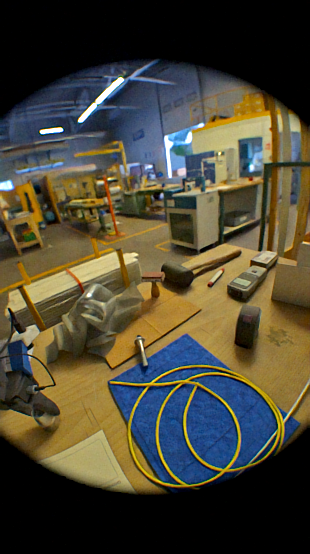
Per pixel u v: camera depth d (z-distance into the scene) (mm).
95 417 284
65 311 1593
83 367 376
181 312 474
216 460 206
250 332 339
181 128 10247
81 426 272
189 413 268
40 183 9059
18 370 241
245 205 3616
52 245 4924
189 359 352
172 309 489
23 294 1285
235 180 3452
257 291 507
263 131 5082
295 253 910
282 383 282
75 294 1599
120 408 289
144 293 575
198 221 2724
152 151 13033
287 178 794
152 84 10319
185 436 238
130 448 236
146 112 11837
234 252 695
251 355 341
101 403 304
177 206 2903
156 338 411
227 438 228
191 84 8406
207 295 527
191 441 233
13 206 9000
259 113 4900
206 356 352
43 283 1813
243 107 5487
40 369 382
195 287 571
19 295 1615
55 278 1872
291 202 5486
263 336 374
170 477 196
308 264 503
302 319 391
